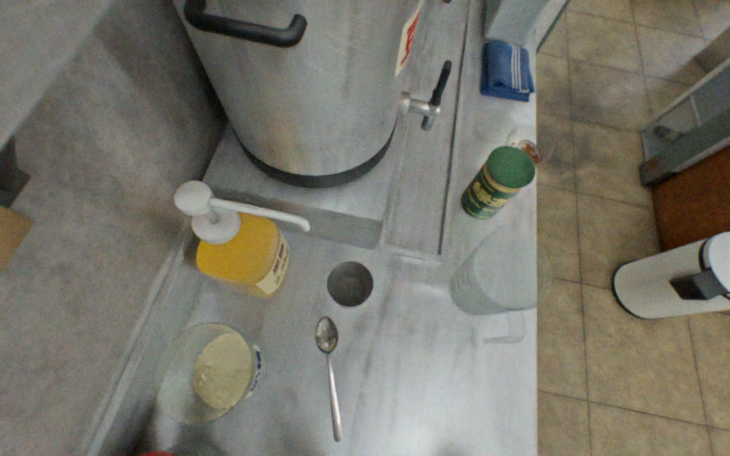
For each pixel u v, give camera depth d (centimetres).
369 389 51.6
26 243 26.8
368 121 38.6
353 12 25.1
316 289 56.9
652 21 223.8
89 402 37.3
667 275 122.3
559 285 146.1
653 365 136.2
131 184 36.7
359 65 30.1
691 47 216.7
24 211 26.1
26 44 6.2
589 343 137.5
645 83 200.0
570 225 158.2
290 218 31.9
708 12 233.0
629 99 193.7
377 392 51.6
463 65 77.8
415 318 56.4
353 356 53.3
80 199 30.8
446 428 50.5
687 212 147.5
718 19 230.8
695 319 145.3
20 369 28.5
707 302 113.4
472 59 81.4
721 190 134.9
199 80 45.1
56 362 31.9
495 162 53.1
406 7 28.6
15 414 28.9
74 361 34.1
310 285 57.0
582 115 185.8
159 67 37.2
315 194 48.7
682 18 227.9
